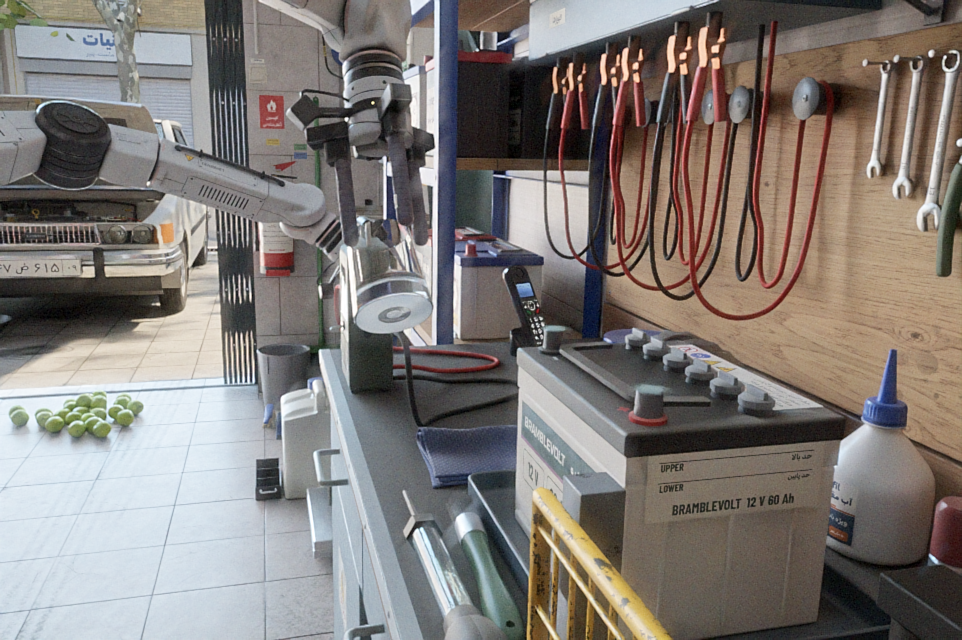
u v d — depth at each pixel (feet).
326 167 12.402
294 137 12.186
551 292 6.109
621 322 4.789
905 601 1.278
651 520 1.799
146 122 17.177
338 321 4.657
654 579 1.844
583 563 1.131
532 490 2.400
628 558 1.813
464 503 2.474
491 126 5.007
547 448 2.255
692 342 3.262
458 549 2.356
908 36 2.609
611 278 4.906
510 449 3.096
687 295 3.473
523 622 2.000
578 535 1.190
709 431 1.790
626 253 4.690
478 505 2.530
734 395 1.991
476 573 2.135
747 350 3.538
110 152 4.057
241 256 12.790
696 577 1.874
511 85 5.294
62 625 6.614
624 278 4.728
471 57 4.884
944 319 2.508
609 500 1.302
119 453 10.261
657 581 1.847
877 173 2.717
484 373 4.211
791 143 3.197
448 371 4.185
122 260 16.209
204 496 9.055
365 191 12.634
